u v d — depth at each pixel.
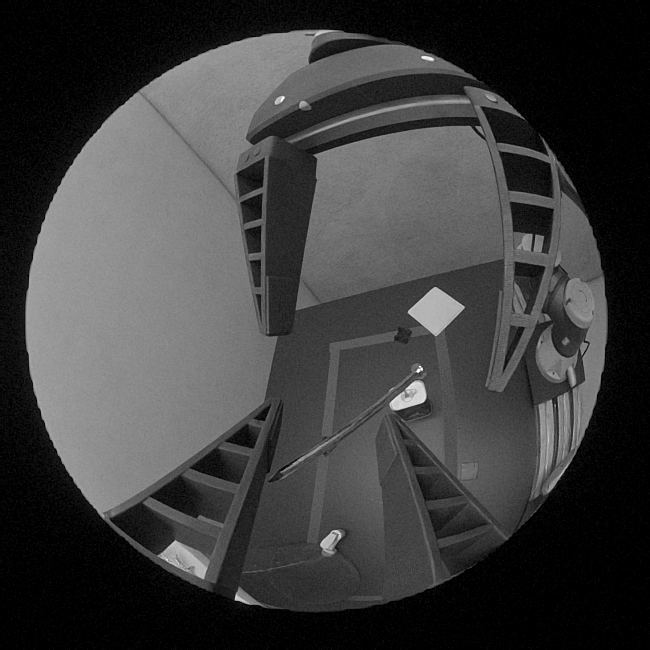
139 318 0.519
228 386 0.740
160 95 0.457
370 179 0.809
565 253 0.790
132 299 0.507
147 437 0.458
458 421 0.457
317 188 0.867
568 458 0.129
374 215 0.936
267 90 0.543
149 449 0.450
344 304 0.821
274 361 0.834
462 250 0.994
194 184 0.738
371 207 0.908
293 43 0.350
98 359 0.396
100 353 0.404
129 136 0.449
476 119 0.055
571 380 0.266
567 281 0.246
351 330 0.748
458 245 0.977
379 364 0.640
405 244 1.029
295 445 0.621
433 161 0.698
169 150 0.627
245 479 0.051
